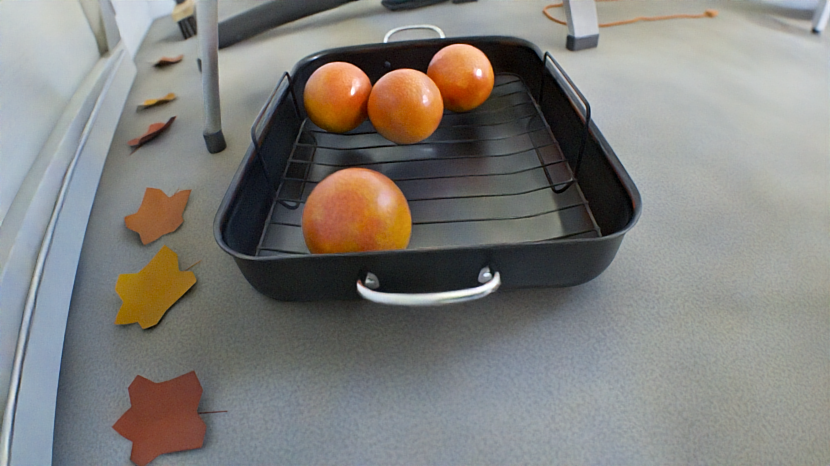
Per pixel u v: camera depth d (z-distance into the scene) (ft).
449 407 0.878
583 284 1.067
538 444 0.792
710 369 0.836
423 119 1.337
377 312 1.081
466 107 1.537
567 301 1.036
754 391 0.772
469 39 1.743
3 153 1.119
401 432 0.849
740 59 2.136
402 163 1.526
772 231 1.105
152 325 1.095
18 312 0.867
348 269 0.922
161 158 1.818
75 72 1.909
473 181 1.411
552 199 1.299
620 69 2.020
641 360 0.888
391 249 0.932
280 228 1.300
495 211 1.294
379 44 1.779
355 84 1.407
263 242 1.218
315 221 0.910
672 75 1.954
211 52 1.501
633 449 0.748
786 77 1.948
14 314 0.848
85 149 1.601
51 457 0.779
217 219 1.000
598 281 1.067
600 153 1.079
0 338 0.764
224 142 1.771
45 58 1.566
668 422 0.772
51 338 0.978
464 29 2.617
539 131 1.541
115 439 0.866
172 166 1.746
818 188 1.222
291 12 2.894
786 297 0.928
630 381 0.856
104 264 1.330
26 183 1.183
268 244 1.231
